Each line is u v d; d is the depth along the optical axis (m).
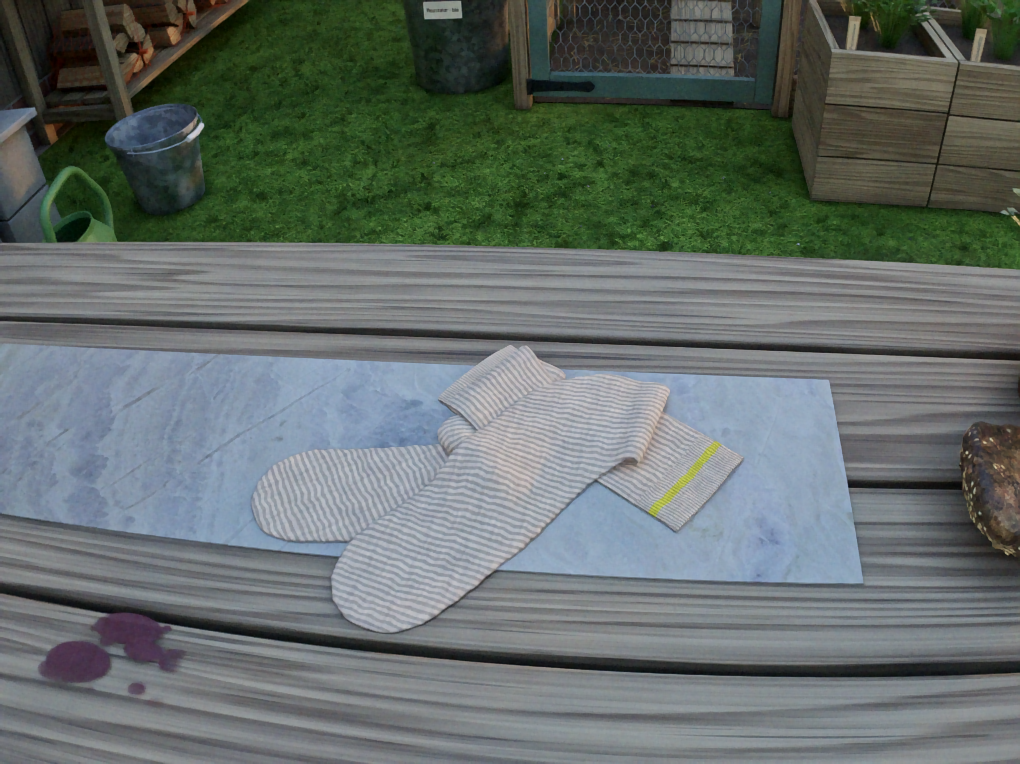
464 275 0.789
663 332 0.725
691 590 0.530
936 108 2.116
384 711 0.464
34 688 0.457
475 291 0.770
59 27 2.760
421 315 0.744
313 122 2.758
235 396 0.664
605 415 0.628
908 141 2.187
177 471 0.601
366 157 2.549
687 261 0.805
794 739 0.451
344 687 0.475
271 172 2.494
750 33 3.356
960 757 0.435
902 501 0.582
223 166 2.538
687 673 0.503
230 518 0.568
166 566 0.536
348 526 0.561
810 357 0.701
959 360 0.697
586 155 2.534
